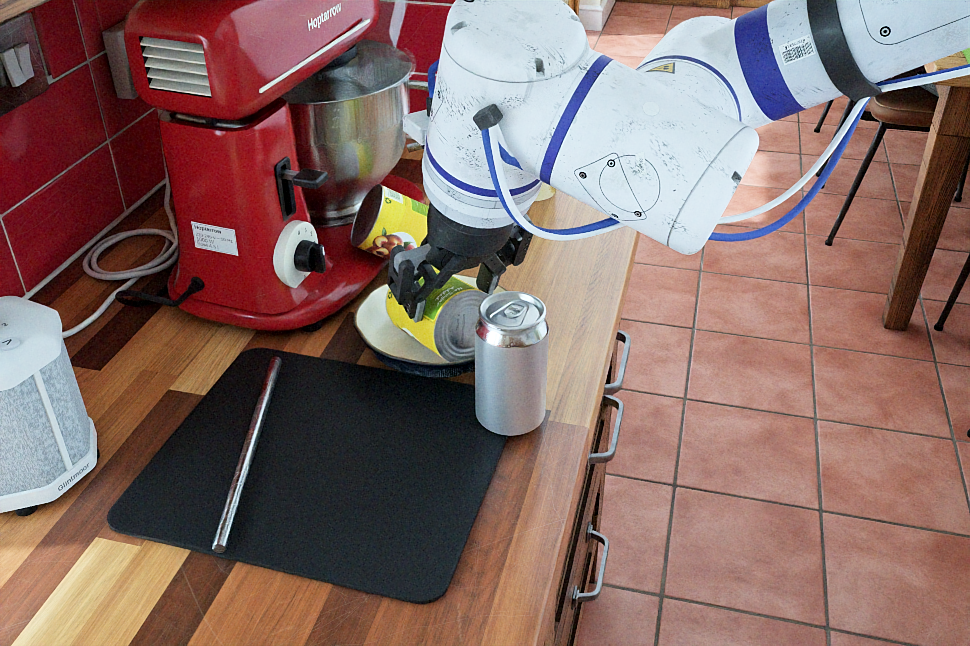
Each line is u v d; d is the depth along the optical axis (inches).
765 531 77.91
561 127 25.03
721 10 197.71
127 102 47.58
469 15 25.04
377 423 34.80
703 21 30.44
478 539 30.36
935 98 107.20
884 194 127.88
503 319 32.08
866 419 89.47
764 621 70.54
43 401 29.92
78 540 30.41
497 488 32.25
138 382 37.19
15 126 40.13
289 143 37.69
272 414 35.26
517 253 34.73
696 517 79.24
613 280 43.23
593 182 25.45
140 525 30.69
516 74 24.41
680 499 80.98
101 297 42.29
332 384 36.73
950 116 87.26
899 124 106.12
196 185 36.78
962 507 80.02
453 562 29.34
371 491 31.91
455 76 25.40
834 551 76.10
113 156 47.14
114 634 27.43
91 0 43.83
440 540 30.09
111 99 46.29
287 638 27.28
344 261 42.18
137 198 49.59
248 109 34.33
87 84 44.35
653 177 24.66
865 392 92.82
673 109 24.83
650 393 93.00
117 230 47.39
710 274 111.19
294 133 40.16
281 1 34.99
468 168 27.45
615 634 69.66
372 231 40.34
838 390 93.10
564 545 31.41
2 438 29.56
